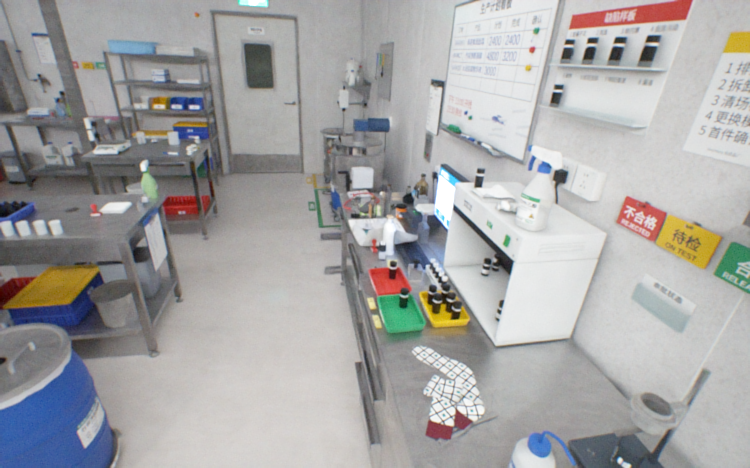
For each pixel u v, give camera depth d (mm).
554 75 1245
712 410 799
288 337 2326
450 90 2068
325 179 5107
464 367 1041
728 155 747
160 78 4275
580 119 1131
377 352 1151
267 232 3658
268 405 1873
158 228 2157
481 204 1172
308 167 5485
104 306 1967
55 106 4556
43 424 1164
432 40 2337
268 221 3895
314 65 4897
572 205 1186
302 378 2038
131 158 3025
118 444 1523
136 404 1843
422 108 2578
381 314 1226
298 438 1720
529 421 896
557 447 838
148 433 1709
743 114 719
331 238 3603
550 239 978
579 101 1133
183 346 2215
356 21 4764
